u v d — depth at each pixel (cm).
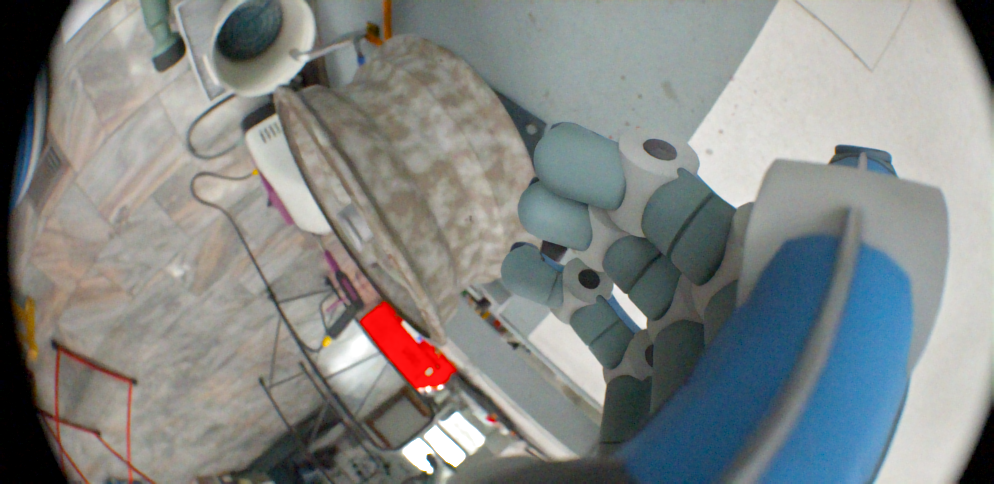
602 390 84.4
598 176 8.4
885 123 11.6
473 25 39.4
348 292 93.2
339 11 61.0
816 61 14.7
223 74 51.5
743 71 20.8
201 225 95.6
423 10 43.4
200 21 45.6
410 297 49.6
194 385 130.9
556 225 11.7
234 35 56.3
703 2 19.2
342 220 33.9
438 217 28.0
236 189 104.1
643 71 28.4
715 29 20.2
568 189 9.1
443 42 45.7
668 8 21.9
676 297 9.4
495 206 30.5
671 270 9.7
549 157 8.9
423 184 26.6
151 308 82.2
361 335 318.7
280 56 68.8
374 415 661.3
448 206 28.5
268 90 63.6
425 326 43.2
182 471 137.7
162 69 14.4
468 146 27.5
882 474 16.9
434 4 41.0
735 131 25.0
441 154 27.6
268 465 308.4
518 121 45.3
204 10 44.0
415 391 176.5
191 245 94.8
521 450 312.6
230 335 147.5
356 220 34.8
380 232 21.4
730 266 6.1
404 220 24.1
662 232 7.7
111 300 55.5
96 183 35.6
